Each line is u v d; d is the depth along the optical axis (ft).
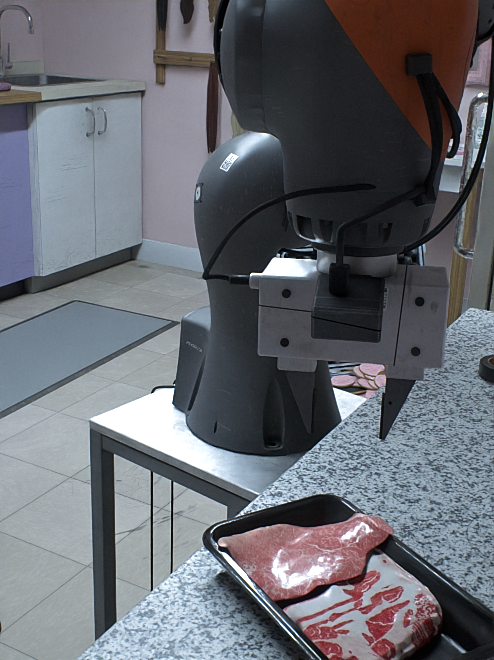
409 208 1.881
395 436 3.192
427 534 2.603
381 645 2.064
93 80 14.087
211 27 13.365
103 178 13.800
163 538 7.363
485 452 3.101
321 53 1.745
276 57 1.795
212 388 4.372
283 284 1.996
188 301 13.180
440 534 2.606
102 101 13.419
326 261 2.004
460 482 2.897
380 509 2.724
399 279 1.988
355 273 1.975
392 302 1.966
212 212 4.031
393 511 2.716
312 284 1.985
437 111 1.736
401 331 1.980
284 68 1.794
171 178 14.463
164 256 14.903
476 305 4.952
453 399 3.513
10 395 9.816
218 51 2.077
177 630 2.168
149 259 15.073
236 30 1.818
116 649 2.097
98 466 4.625
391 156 1.818
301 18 1.756
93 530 4.791
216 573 2.389
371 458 3.030
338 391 5.021
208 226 4.072
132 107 14.079
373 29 1.715
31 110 12.272
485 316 4.484
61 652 6.042
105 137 13.647
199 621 2.202
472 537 2.597
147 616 2.213
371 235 1.883
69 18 14.566
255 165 3.955
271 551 2.403
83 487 8.081
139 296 13.318
